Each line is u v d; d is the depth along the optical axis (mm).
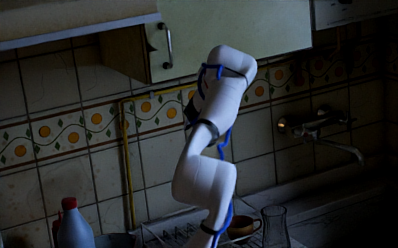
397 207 2553
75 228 1936
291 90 2449
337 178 2591
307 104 2491
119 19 1649
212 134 1482
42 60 2060
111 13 1637
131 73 1953
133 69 1934
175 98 2268
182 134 2307
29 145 2099
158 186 2311
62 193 2175
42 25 1575
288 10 1992
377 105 2625
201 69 1782
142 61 1868
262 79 2390
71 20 1601
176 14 1851
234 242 2215
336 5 2173
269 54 1997
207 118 1480
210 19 1896
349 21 2206
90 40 2107
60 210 2184
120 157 2231
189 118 1816
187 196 1385
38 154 2116
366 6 2221
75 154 2165
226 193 1379
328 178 2574
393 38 2517
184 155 1404
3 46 1547
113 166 2228
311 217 2449
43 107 2091
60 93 2104
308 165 2551
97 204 2235
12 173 2097
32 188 2132
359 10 2213
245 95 2375
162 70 1869
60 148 2141
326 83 2506
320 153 2562
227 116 1502
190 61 1898
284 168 2509
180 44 1875
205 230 1394
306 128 2416
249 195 2445
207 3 1882
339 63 2511
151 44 1840
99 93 2155
